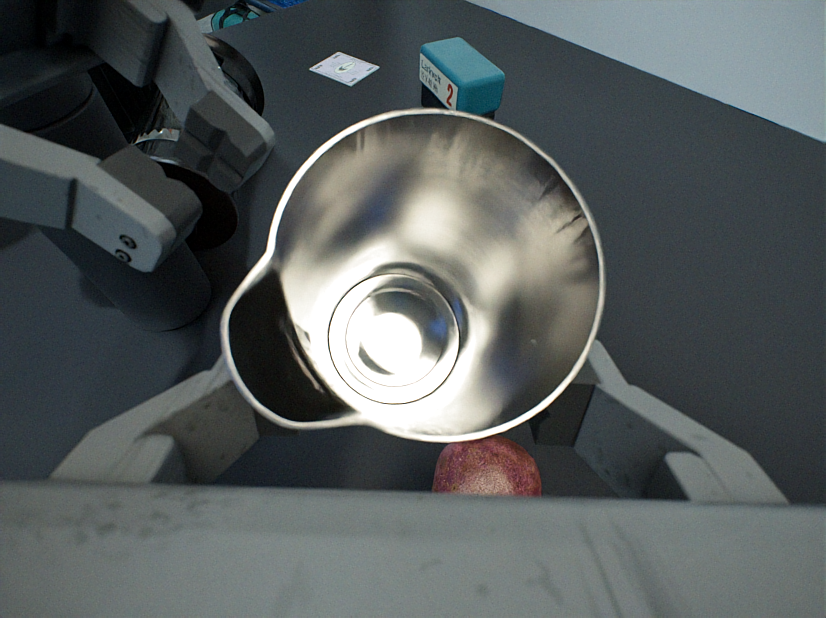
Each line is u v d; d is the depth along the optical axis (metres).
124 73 0.110
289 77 0.591
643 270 0.401
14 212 0.082
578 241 0.075
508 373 0.096
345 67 0.607
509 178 0.082
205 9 0.139
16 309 0.361
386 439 0.304
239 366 0.061
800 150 0.518
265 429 0.087
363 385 0.164
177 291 0.324
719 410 0.322
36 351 0.338
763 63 0.526
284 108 0.546
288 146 0.500
